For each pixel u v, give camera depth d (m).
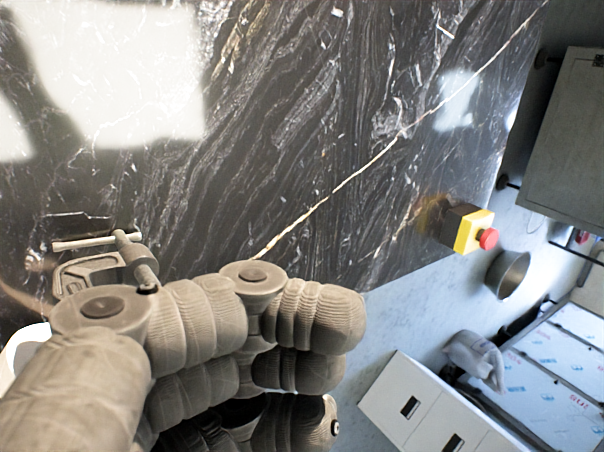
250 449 0.093
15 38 0.272
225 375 0.085
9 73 0.278
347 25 0.428
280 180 0.461
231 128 0.397
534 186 2.312
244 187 0.435
